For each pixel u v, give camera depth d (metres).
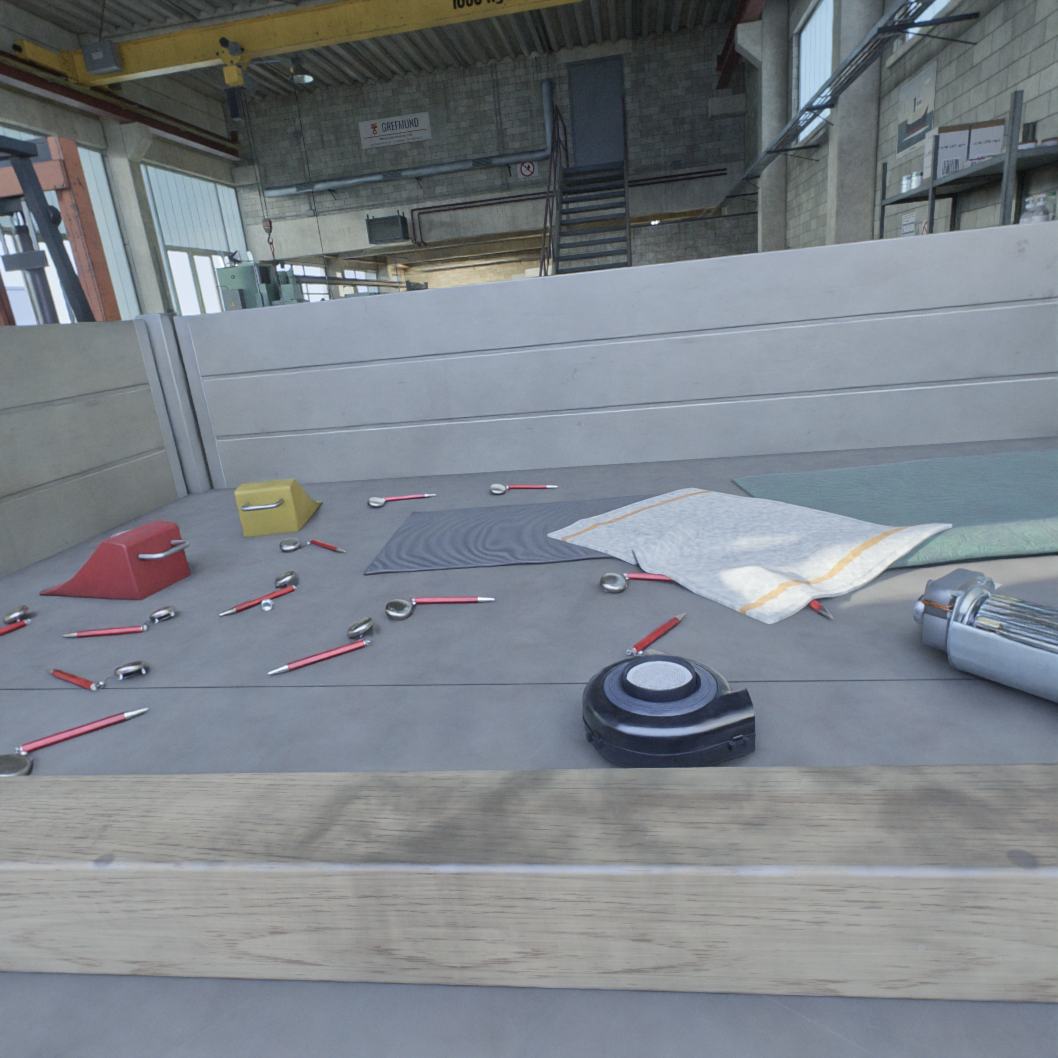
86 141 10.905
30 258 3.351
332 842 0.376
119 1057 0.357
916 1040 0.327
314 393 1.582
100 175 11.349
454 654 0.745
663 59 13.295
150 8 10.273
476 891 0.353
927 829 0.344
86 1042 0.366
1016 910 0.321
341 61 12.957
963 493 1.085
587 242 10.985
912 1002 0.344
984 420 1.396
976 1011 0.337
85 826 0.409
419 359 1.527
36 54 9.392
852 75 5.581
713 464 1.438
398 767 0.566
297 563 1.088
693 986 0.356
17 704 0.733
